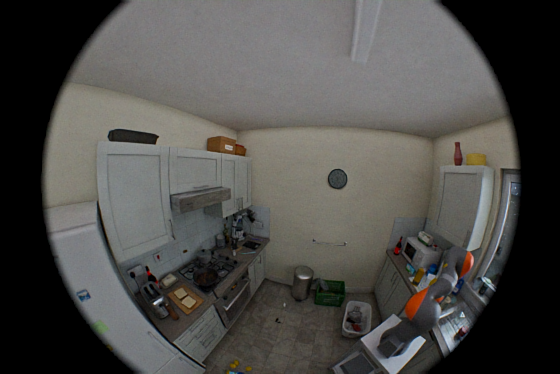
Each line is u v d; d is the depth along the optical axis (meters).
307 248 1.812
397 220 1.377
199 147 1.351
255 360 0.604
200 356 0.415
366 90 0.697
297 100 1.013
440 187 0.800
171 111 0.922
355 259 1.598
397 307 0.746
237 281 1.126
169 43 0.273
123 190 0.444
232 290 1.029
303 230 1.811
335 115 1.241
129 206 0.480
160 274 0.794
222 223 1.802
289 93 0.905
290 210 1.847
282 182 1.851
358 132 1.485
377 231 1.486
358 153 1.512
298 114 1.321
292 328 1.085
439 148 0.978
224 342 0.770
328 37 0.350
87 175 0.283
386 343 0.253
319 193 1.708
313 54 0.477
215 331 0.713
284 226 1.894
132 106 0.544
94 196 0.339
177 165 0.838
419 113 0.717
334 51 0.430
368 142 1.456
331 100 0.946
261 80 0.736
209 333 0.639
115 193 0.392
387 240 1.437
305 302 1.537
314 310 1.368
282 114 1.343
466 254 0.215
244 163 1.768
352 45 0.350
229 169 1.475
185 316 0.523
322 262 1.755
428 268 0.768
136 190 0.532
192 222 1.288
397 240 1.378
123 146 0.419
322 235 1.733
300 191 1.784
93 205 0.273
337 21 0.254
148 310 0.406
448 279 0.230
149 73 0.401
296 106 1.131
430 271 0.684
